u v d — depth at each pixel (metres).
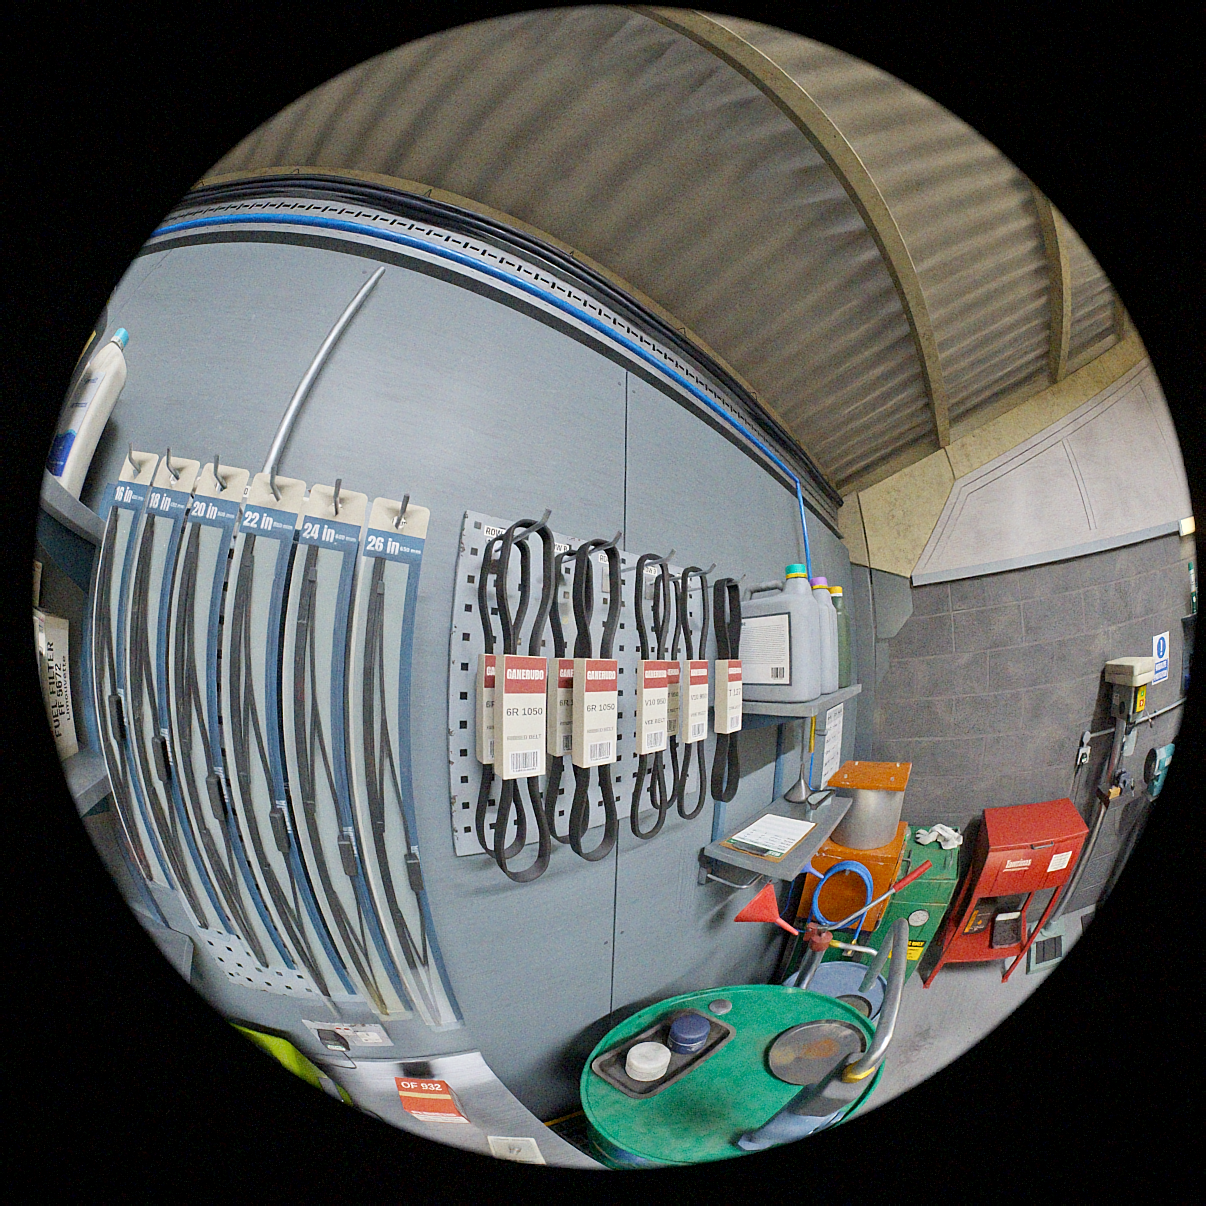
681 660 0.701
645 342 0.890
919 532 1.566
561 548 0.552
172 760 0.113
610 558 0.480
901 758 1.442
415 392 0.429
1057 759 0.629
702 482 0.871
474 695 0.431
